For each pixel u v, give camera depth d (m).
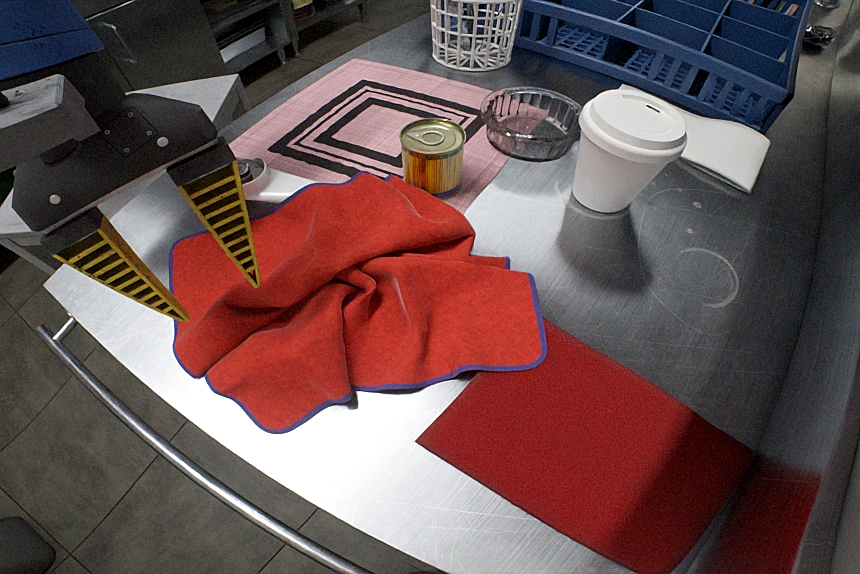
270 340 0.329
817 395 0.285
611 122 0.327
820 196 0.473
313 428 0.333
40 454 1.055
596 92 0.541
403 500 0.309
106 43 1.133
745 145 0.465
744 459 0.310
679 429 0.325
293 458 0.321
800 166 0.499
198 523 1.005
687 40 0.541
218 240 0.256
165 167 0.215
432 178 0.406
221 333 0.338
